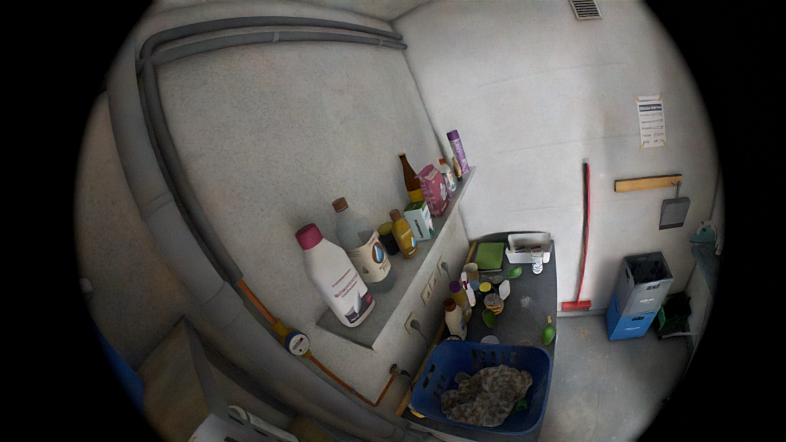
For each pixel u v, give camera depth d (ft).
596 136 2.870
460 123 4.080
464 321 3.323
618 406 2.098
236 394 1.105
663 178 2.240
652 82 1.665
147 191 0.697
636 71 1.788
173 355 0.608
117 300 0.552
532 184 4.003
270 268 1.617
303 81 1.951
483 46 3.058
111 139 0.545
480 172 4.430
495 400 1.972
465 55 3.297
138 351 0.580
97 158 0.459
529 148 3.681
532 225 4.438
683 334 1.751
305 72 1.965
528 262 4.099
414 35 3.441
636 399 1.869
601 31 1.804
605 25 1.686
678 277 2.589
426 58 3.631
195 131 1.131
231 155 1.394
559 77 2.722
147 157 0.693
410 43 3.569
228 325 1.032
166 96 0.880
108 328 0.420
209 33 1.041
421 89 4.038
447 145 4.457
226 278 1.301
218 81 1.230
